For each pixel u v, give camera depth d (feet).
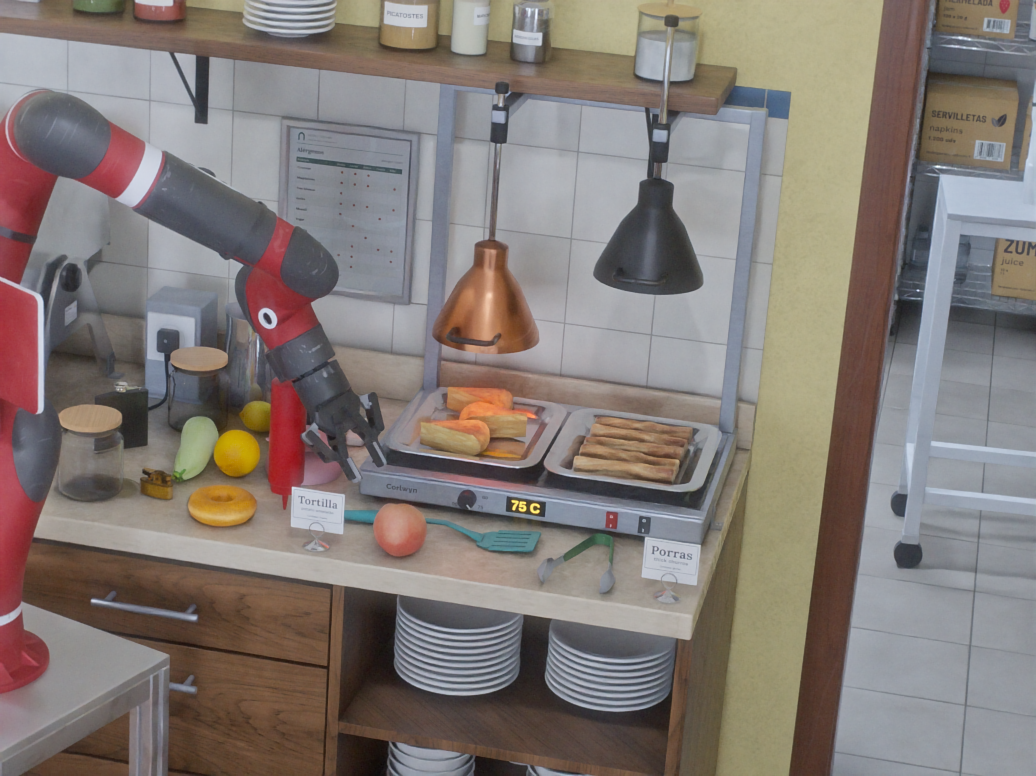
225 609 11.514
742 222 12.204
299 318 11.027
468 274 11.949
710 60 12.364
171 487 11.708
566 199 12.770
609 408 13.001
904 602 18.037
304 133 12.964
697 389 12.958
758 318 12.748
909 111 12.188
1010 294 23.938
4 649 10.342
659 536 11.557
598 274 11.704
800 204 12.508
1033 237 17.613
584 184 12.720
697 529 11.500
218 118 13.065
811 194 12.478
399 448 11.896
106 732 11.900
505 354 13.143
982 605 18.079
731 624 13.266
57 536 11.476
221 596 11.495
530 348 11.962
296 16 12.147
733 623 13.387
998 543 19.245
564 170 12.719
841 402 12.776
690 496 11.722
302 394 11.113
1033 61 24.272
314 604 11.395
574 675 11.853
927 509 19.835
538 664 12.311
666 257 11.561
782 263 12.636
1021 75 24.346
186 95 13.063
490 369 13.089
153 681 10.650
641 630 10.943
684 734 11.241
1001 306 25.184
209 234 10.432
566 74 11.894
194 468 11.928
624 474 11.801
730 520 12.212
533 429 12.445
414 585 11.129
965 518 19.704
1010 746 15.949
